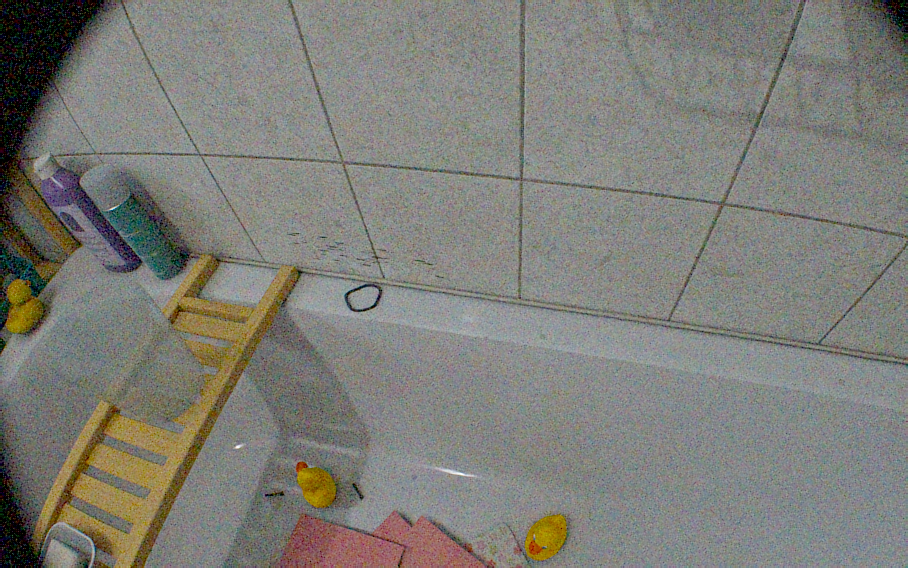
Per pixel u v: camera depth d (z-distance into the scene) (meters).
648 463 0.767
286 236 0.607
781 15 0.277
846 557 0.721
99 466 0.483
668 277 0.517
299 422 0.926
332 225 0.569
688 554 0.796
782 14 0.277
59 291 0.669
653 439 0.703
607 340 0.573
